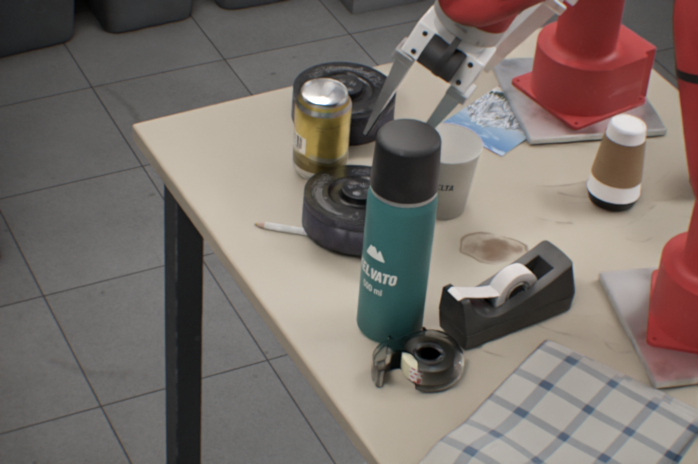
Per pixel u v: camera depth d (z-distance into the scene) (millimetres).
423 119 2113
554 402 1710
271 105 2114
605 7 2039
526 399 1713
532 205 1986
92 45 3569
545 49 2102
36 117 3343
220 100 3435
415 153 1622
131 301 2922
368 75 2105
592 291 1867
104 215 3108
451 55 1690
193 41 3608
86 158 3245
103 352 2813
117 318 2884
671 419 1701
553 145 2088
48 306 2895
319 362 1744
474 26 1632
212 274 2995
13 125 3316
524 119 2107
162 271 2992
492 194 1997
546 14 1807
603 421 1692
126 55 3546
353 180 1911
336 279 1853
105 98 3413
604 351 1788
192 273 2165
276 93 2136
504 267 1890
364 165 1955
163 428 2682
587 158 2071
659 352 1775
